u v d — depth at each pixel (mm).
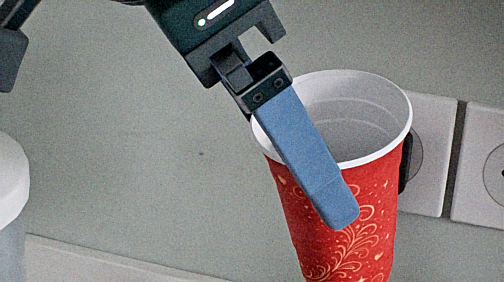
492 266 604
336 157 494
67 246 709
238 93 340
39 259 714
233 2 326
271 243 654
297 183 394
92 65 646
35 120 681
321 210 404
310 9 576
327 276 474
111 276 696
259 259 663
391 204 452
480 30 545
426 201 590
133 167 668
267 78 339
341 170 412
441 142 571
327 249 457
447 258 613
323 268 470
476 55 552
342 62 583
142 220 684
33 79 667
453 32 551
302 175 380
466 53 554
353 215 414
